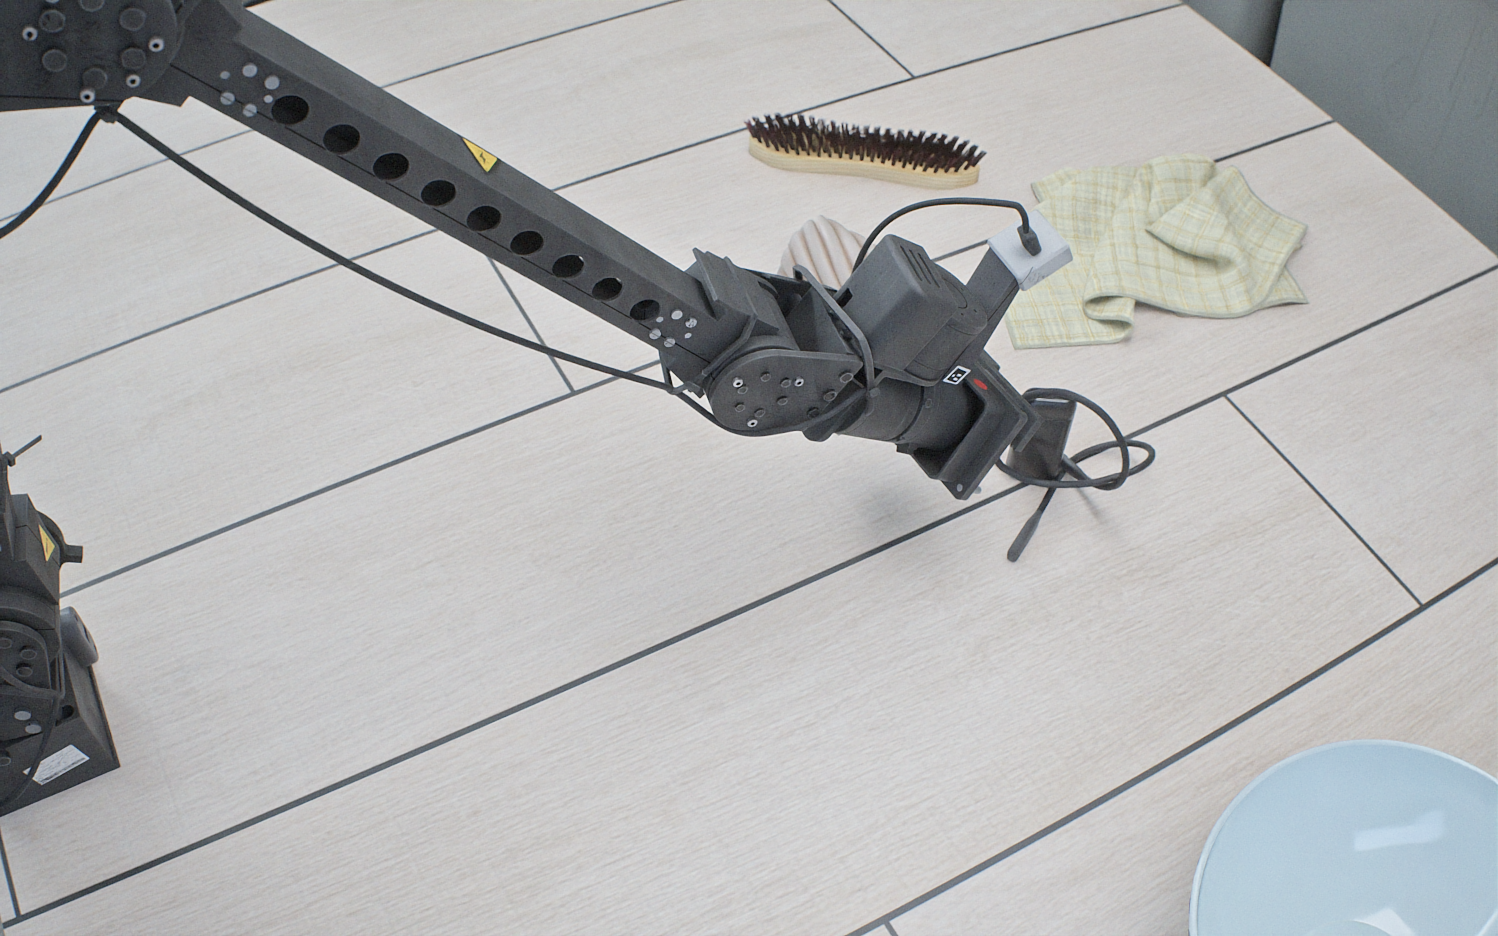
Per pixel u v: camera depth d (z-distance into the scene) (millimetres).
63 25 460
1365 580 942
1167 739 864
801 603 927
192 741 852
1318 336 1095
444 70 1307
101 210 1179
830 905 794
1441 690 885
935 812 832
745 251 1143
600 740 861
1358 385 1061
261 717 865
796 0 1389
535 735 862
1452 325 1109
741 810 832
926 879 805
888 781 845
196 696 873
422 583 932
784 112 1265
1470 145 1341
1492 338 1101
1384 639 911
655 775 846
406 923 782
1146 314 1105
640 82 1293
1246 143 1256
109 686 875
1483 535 968
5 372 1054
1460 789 752
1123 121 1270
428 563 943
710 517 971
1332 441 1023
